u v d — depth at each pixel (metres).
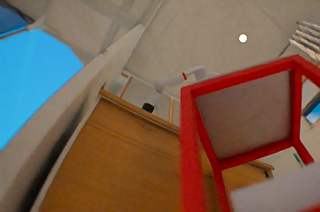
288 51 2.139
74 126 0.675
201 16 1.783
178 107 1.760
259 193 0.322
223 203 0.645
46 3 1.352
